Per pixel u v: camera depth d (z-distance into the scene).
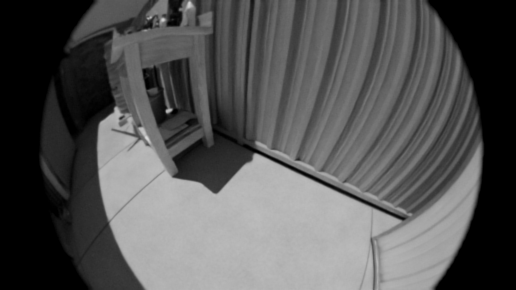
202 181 0.777
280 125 0.812
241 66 0.667
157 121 0.825
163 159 0.651
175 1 0.250
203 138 0.969
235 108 0.923
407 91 0.306
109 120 1.242
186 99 1.199
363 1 0.188
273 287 0.373
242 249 0.511
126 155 0.811
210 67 0.796
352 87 0.463
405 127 0.387
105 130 1.037
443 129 0.206
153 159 0.842
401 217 0.592
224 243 0.521
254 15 0.451
